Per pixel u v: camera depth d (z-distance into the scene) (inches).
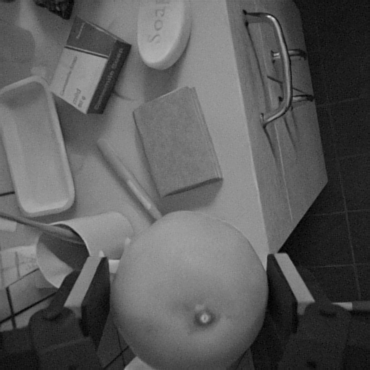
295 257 49.11
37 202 21.52
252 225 17.08
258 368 52.92
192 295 5.16
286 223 22.16
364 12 42.86
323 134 46.04
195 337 5.20
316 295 5.20
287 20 33.19
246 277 5.42
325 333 4.12
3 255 18.70
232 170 17.12
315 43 45.17
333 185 46.30
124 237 18.51
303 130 32.54
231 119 16.86
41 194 21.35
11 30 20.96
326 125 45.79
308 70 41.40
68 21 19.49
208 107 17.20
